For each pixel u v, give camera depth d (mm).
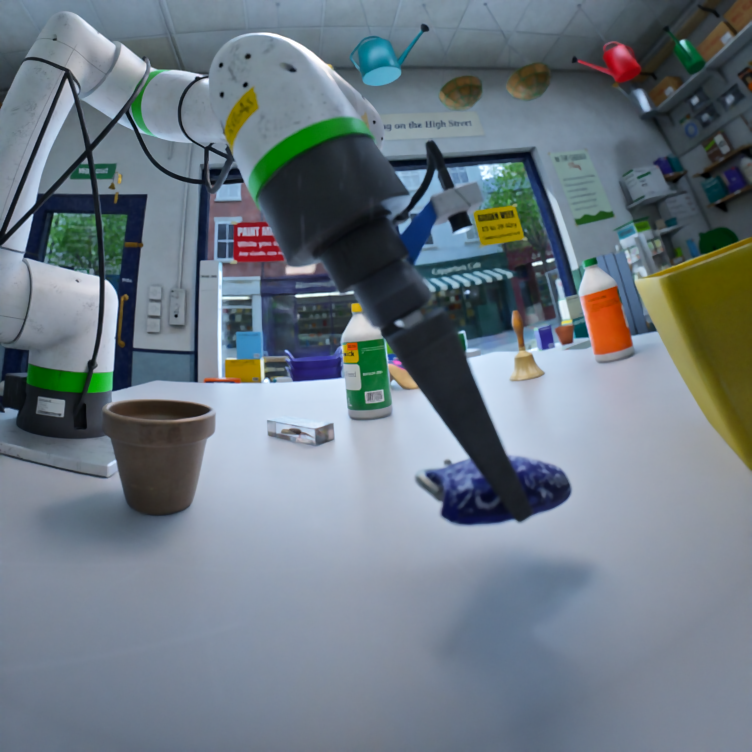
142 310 2080
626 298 1612
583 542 112
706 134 2348
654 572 73
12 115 413
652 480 139
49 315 389
